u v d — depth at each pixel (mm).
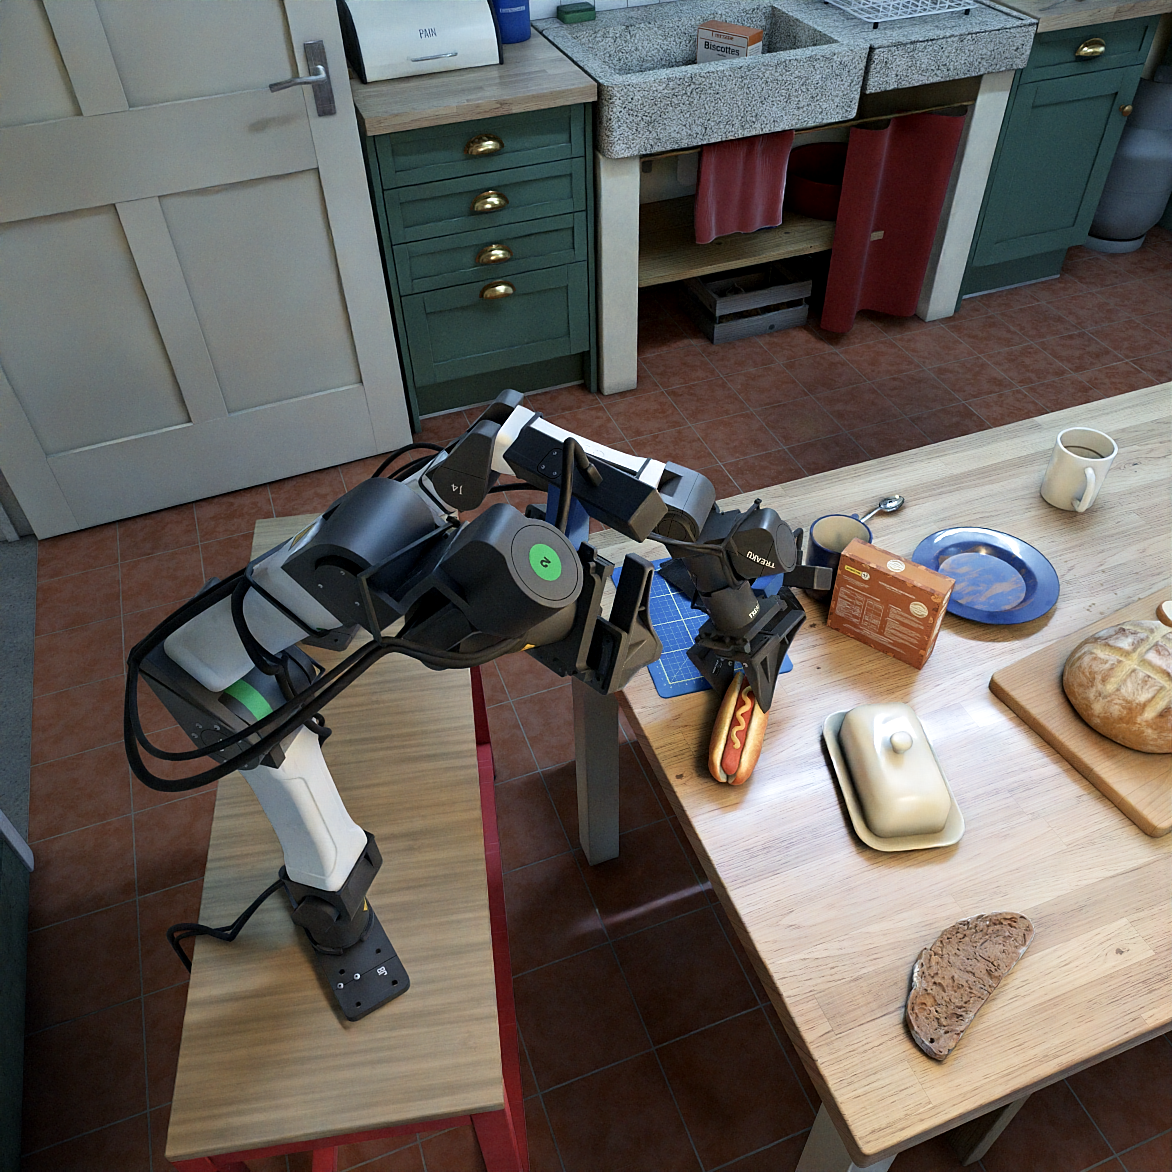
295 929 1071
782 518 1469
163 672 731
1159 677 1109
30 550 2623
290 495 2758
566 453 618
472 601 592
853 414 2968
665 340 3293
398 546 607
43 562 2586
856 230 2955
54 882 1926
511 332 2855
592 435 2925
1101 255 3641
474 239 2627
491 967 1036
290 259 2431
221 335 2487
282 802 860
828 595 1325
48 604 2474
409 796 1188
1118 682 1123
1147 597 1306
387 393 2755
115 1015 1739
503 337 2857
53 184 2123
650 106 2488
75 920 1869
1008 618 1290
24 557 2603
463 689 1304
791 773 1149
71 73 2010
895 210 3053
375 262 2503
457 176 2503
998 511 1469
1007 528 1442
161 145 2154
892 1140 873
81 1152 1585
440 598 616
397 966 1028
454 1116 946
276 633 686
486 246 2659
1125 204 3504
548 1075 1651
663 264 2983
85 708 2234
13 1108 1603
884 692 1231
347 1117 936
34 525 2607
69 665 2327
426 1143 1582
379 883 1107
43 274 2241
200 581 2520
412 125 2347
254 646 678
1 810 2048
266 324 2513
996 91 2851
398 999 1014
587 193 2653
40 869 1947
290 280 2464
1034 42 2816
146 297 2359
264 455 2733
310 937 1044
